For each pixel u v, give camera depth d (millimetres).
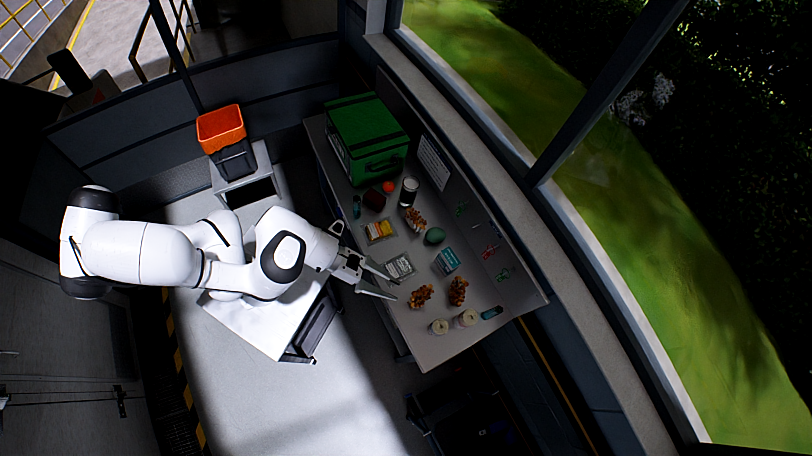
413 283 968
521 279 846
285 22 3198
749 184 2173
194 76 1251
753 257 2311
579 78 4024
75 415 700
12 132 1144
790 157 1748
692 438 518
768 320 2201
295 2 2363
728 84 2117
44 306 766
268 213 559
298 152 2193
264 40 3080
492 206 930
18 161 1072
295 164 2180
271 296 574
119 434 873
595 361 691
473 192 927
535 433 1132
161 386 1391
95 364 941
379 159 1033
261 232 545
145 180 1561
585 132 661
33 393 569
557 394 860
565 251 818
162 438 1125
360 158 970
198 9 2917
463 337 899
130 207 1639
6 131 1138
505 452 1003
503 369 1240
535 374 999
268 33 3181
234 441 1213
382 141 1003
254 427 1277
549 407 970
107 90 1994
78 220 329
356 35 1387
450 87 1075
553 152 739
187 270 421
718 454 432
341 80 1802
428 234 1015
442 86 1082
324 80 1751
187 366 1357
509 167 926
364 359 1579
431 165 1110
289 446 1263
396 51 1232
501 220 912
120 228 340
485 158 957
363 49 1378
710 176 2693
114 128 1167
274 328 896
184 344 1415
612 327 713
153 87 1141
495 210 923
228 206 1787
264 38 3107
